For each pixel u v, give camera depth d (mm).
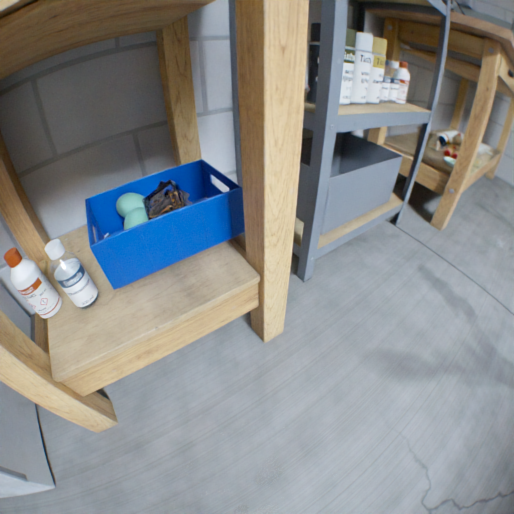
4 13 63
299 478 409
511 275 797
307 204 633
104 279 470
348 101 576
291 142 323
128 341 373
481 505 262
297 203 812
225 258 514
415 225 1037
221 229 515
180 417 504
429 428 454
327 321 696
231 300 485
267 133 293
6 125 374
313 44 455
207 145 763
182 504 361
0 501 199
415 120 663
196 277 477
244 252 559
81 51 395
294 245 768
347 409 515
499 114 1375
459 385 519
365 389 547
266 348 640
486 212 1162
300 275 802
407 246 931
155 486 383
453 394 505
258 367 601
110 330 385
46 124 447
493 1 744
